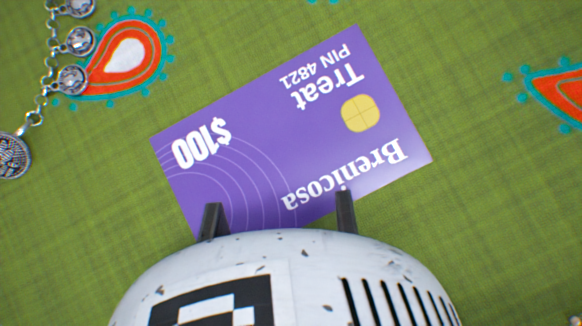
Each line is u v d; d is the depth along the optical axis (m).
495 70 0.142
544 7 0.140
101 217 0.161
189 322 0.069
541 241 0.137
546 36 0.140
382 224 0.145
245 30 0.156
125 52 0.163
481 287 0.139
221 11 0.158
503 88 0.141
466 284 0.139
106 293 0.159
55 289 0.162
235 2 0.157
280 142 0.151
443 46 0.145
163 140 0.158
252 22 0.156
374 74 0.147
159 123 0.159
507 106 0.141
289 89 0.151
